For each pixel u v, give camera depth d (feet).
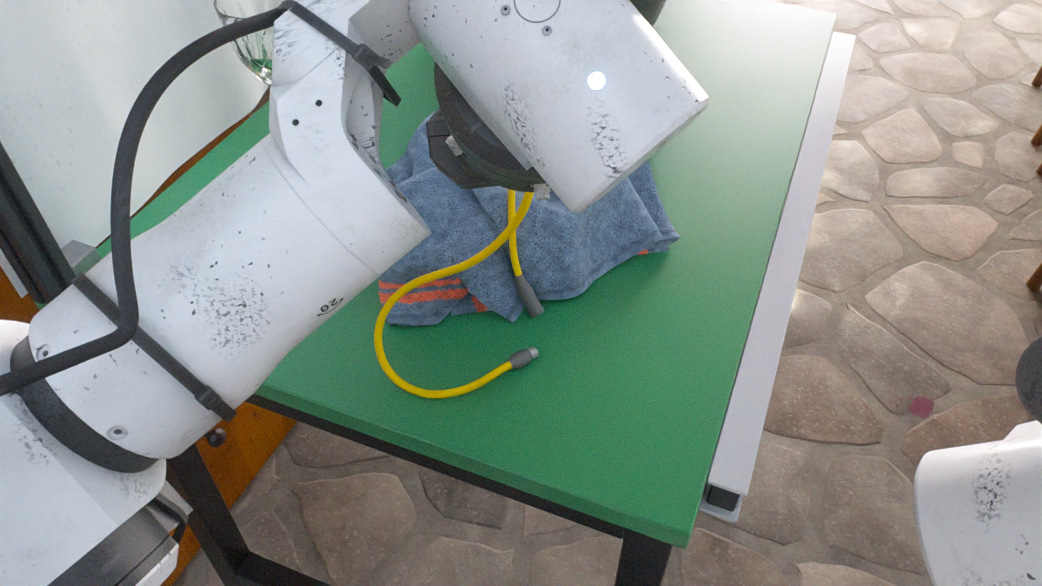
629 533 2.006
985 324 5.624
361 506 4.592
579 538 4.470
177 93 2.701
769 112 3.079
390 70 3.274
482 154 1.148
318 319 0.955
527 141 0.932
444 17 0.908
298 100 0.870
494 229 2.246
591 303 2.359
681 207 2.673
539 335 2.269
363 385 2.139
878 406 5.125
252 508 4.585
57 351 0.870
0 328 0.937
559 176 0.927
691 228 2.599
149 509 0.964
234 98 2.953
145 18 2.489
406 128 2.984
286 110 0.870
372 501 4.615
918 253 6.144
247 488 4.669
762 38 3.486
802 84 3.223
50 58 2.191
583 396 2.119
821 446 4.909
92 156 2.411
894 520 4.558
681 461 1.981
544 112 0.891
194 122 2.813
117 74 2.435
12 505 0.805
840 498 4.654
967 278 5.953
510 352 2.224
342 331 2.274
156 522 0.946
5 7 2.037
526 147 0.943
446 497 4.638
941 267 6.031
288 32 0.870
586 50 0.867
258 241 0.873
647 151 0.874
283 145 0.871
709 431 2.045
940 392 5.202
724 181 2.774
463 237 2.241
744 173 2.807
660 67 0.888
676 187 2.748
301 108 0.870
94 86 2.352
